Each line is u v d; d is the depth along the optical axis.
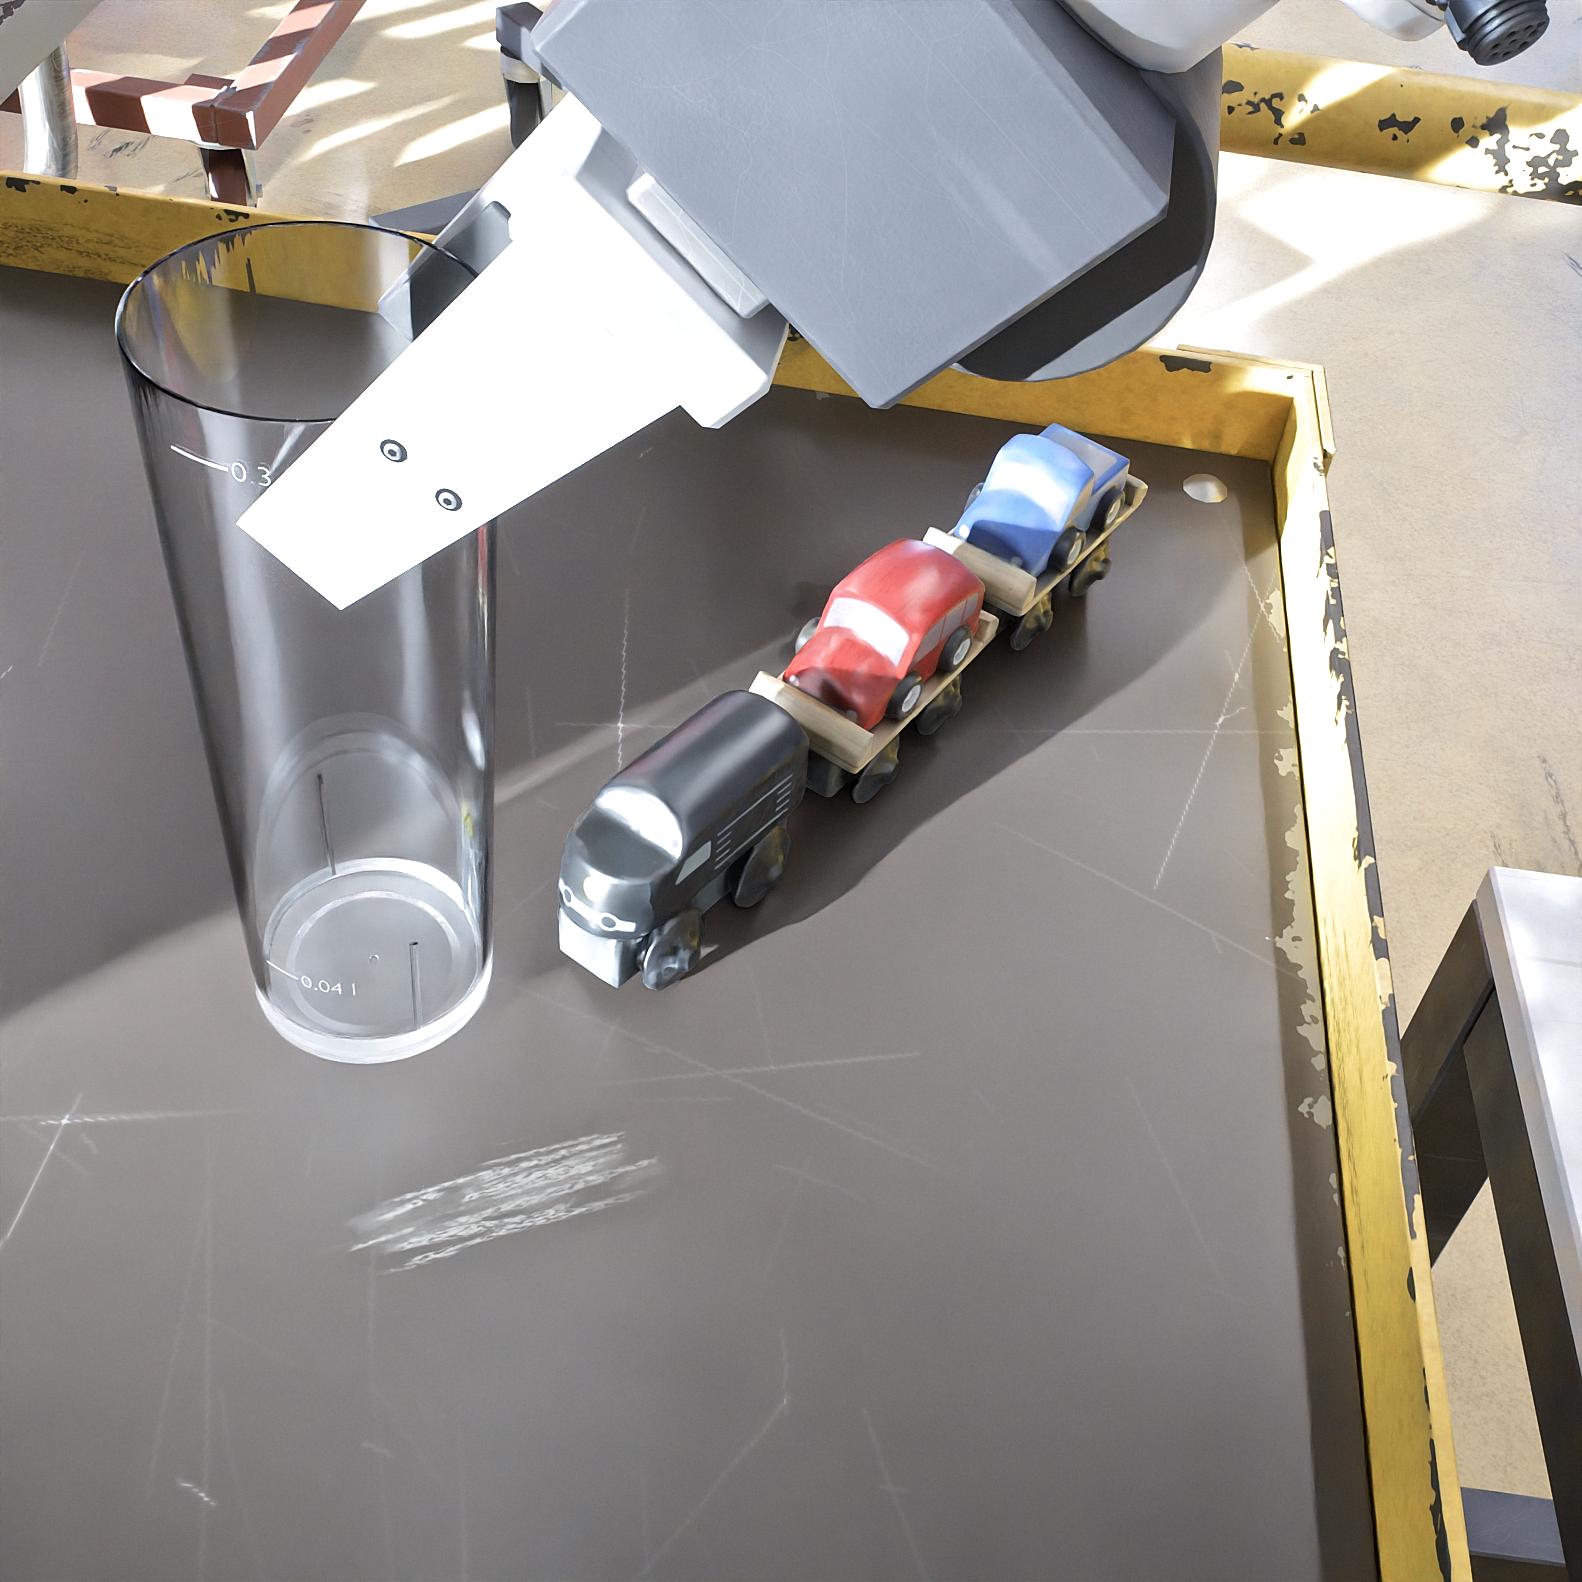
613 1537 0.323
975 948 0.426
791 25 0.204
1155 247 0.237
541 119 2.198
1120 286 0.242
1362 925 0.407
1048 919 0.434
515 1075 0.389
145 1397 0.332
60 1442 0.325
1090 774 0.470
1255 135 0.484
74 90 1.809
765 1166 0.379
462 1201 0.366
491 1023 0.398
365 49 2.391
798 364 0.578
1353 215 2.336
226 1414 0.331
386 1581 0.314
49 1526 0.315
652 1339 0.350
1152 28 0.214
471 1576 0.316
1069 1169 0.386
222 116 1.809
